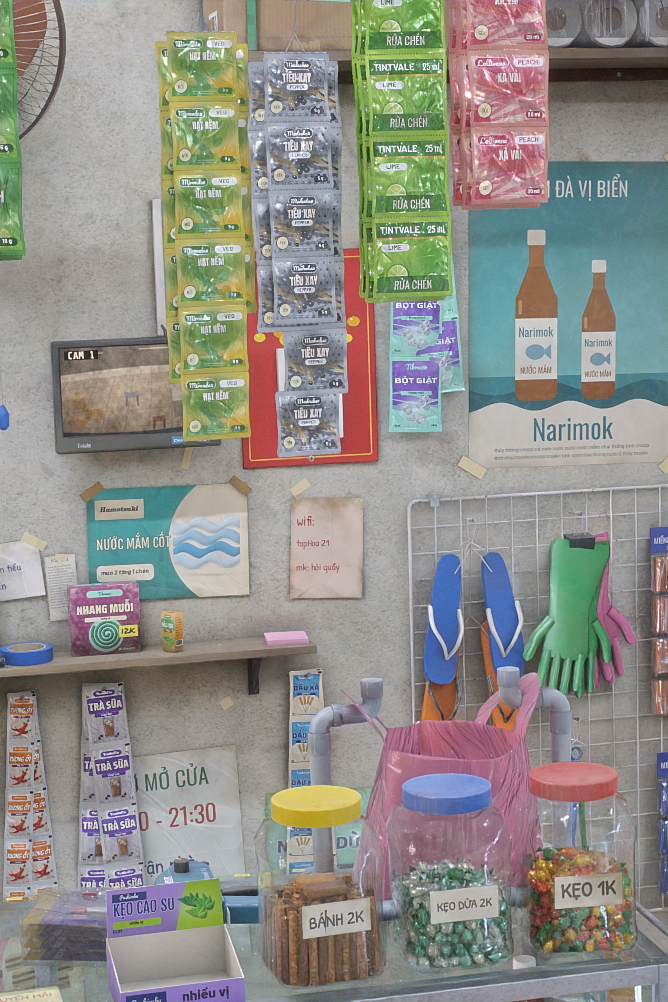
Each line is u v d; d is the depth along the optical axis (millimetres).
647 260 3867
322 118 2338
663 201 3860
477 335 3808
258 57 3406
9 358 3617
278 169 2329
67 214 3608
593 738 3969
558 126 3795
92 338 3646
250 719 3805
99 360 3578
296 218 2341
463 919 2473
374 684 2704
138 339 3592
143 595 3724
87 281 3631
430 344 3756
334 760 3853
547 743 3948
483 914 2479
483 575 3811
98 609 3648
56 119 3583
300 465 3764
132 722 3754
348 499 3791
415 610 3852
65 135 3590
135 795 3752
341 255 2380
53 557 3676
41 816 3728
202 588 3748
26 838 3723
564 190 3812
